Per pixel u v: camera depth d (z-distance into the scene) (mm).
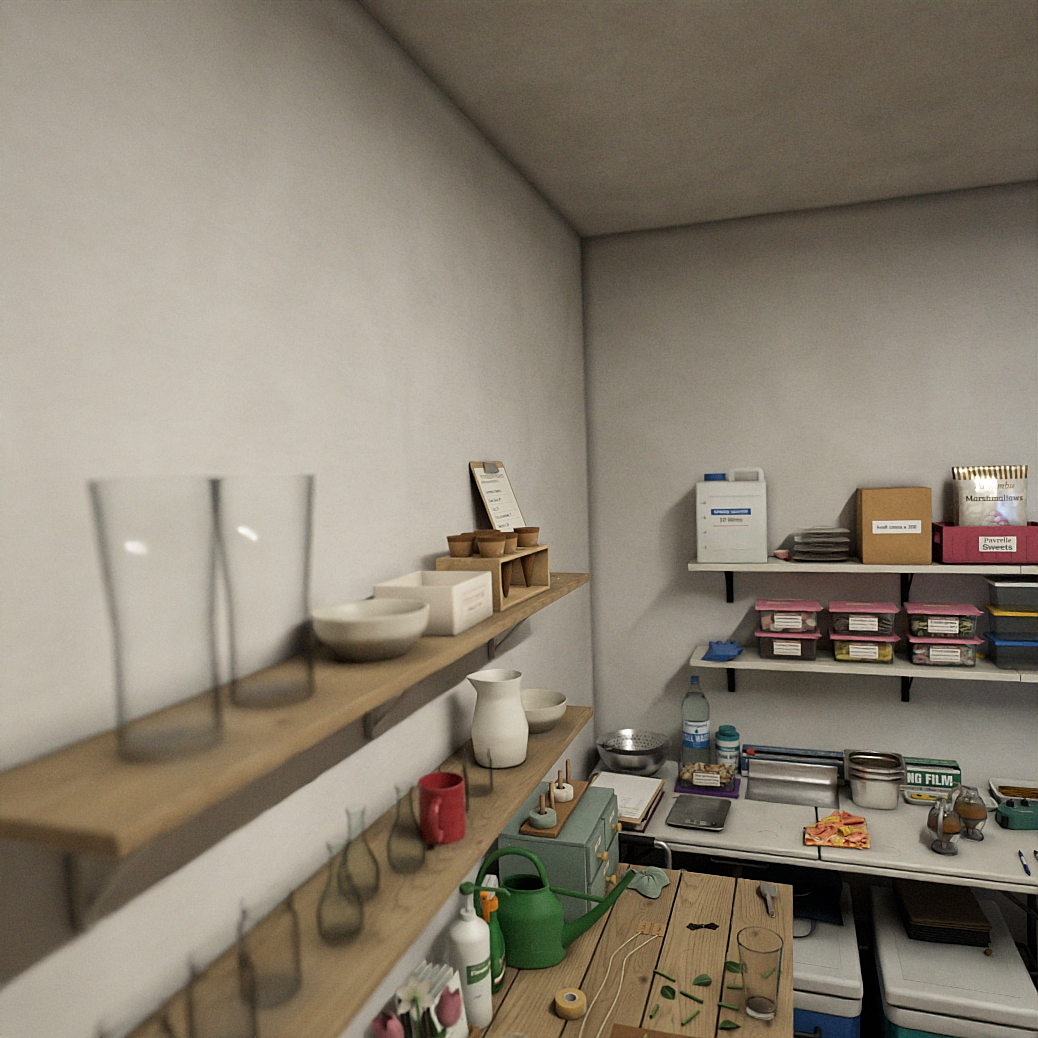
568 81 1776
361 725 1434
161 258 992
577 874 1852
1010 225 2552
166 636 992
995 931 2396
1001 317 2576
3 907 784
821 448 2774
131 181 948
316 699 994
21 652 805
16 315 805
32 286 822
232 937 1100
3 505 789
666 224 2856
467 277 1932
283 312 1229
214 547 1076
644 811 2431
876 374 2704
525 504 2329
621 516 3015
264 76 1191
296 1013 949
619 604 3039
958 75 1806
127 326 939
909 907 2413
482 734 1698
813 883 2453
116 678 918
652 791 2567
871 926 2543
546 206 2568
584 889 1848
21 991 801
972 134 2141
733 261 2828
